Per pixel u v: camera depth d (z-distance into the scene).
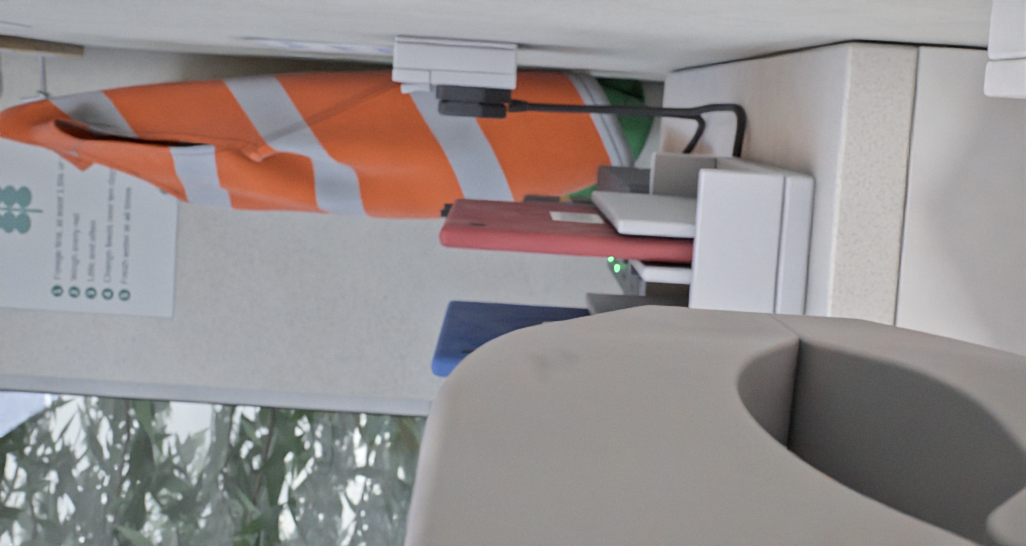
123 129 1.849
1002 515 0.110
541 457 0.115
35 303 2.440
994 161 0.791
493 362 0.135
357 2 0.753
